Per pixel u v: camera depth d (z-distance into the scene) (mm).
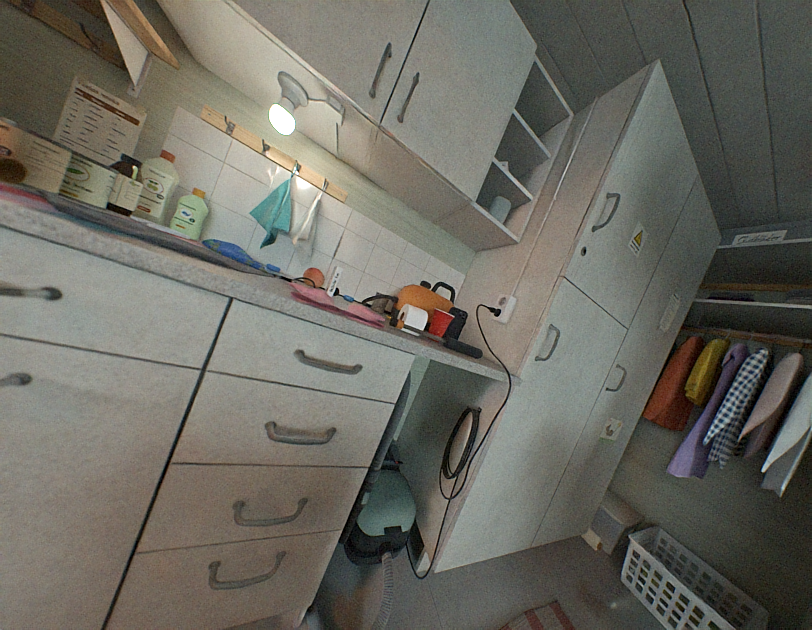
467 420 846
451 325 829
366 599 678
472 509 754
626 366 1028
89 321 301
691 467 1166
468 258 1229
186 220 669
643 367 1112
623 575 1145
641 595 1076
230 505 425
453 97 681
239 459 415
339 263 948
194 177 713
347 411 487
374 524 710
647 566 1329
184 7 510
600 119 794
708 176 1106
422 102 647
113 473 344
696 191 963
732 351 1065
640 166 755
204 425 381
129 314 316
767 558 1092
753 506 1167
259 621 557
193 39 591
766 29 665
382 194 972
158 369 341
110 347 315
